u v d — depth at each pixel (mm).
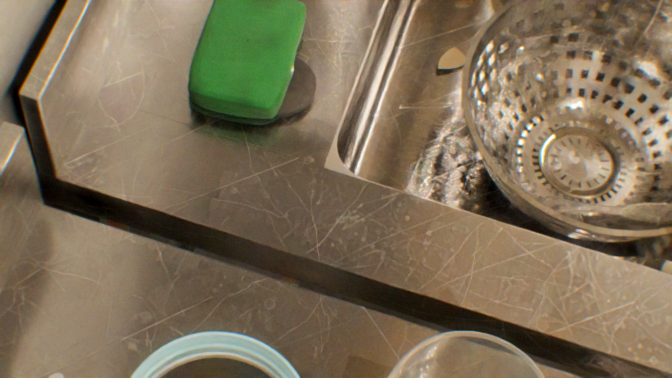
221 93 840
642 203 1129
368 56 915
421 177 1132
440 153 1146
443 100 1174
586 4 1131
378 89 1160
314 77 877
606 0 1128
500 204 1125
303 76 875
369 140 1147
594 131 1168
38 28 795
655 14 1125
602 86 1174
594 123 1174
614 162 1155
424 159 1141
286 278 1519
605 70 1170
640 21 1135
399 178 1130
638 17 1133
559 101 1178
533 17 1124
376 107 1163
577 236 1051
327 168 855
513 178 1129
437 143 1150
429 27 1213
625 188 1143
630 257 1107
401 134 1152
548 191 1135
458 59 1190
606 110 1178
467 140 1155
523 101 1163
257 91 841
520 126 1163
